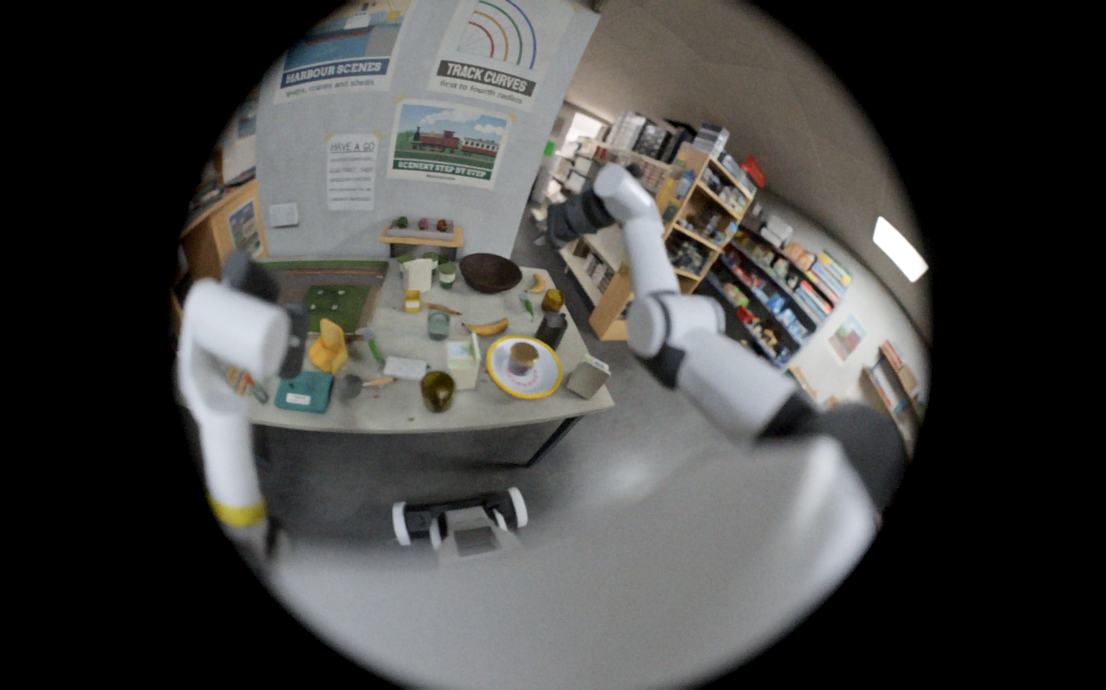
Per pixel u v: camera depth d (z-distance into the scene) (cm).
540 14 37.2
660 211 160.3
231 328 8.8
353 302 58.9
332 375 46.7
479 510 52.2
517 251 304.2
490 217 93.2
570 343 87.5
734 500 5.3
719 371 21.0
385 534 71.7
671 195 149.4
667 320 26.8
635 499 6.9
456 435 123.5
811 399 13.0
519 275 96.1
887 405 83.7
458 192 81.2
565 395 70.3
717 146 114.6
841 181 74.3
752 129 122.4
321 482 72.2
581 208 43.7
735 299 268.6
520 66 52.2
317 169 50.6
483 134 68.0
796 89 42.2
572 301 261.6
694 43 62.0
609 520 5.9
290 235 60.2
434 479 101.7
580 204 43.6
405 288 77.4
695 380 23.6
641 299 29.5
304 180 50.2
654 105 207.8
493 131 68.2
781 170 150.7
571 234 50.1
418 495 92.6
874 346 117.3
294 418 34.6
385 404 48.8
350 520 67.9
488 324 80.3
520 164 80.7
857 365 139.1
